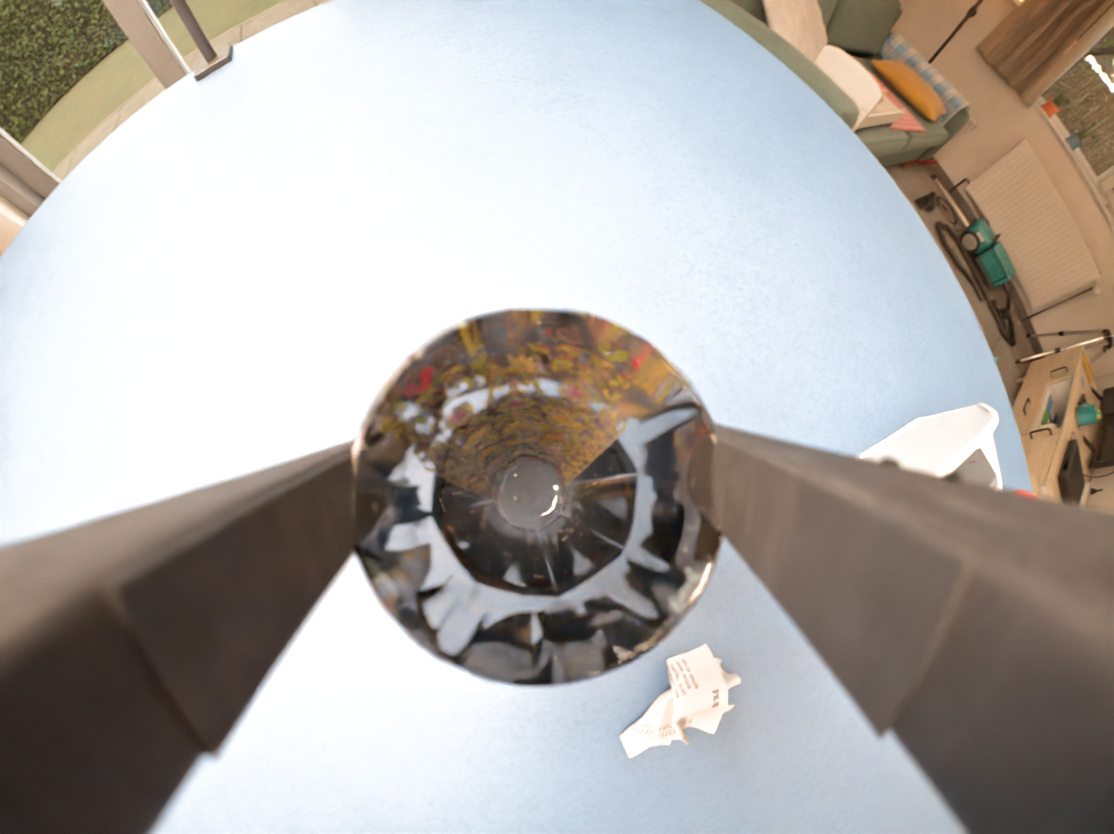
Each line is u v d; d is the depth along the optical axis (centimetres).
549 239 24.8
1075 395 68.9
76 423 20.2
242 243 23.9
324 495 6.2
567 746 18.7
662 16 33.2
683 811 17.6
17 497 17.8
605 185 26.0
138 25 31.5
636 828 17.3
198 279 23.2
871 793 17.3
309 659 18.9
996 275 124.0
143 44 36.9
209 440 21.0
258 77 28.6
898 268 27.0
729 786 18.1
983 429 13.1
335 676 18.8
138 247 23.7
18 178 33.5
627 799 17.9
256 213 24.5
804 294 25.3
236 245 23.9
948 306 26.9
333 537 6.4
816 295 25.3
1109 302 65.1
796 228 26.6
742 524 6.5
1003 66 60.9
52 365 20.9
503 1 32.3
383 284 23.6
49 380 20.6
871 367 24.5
